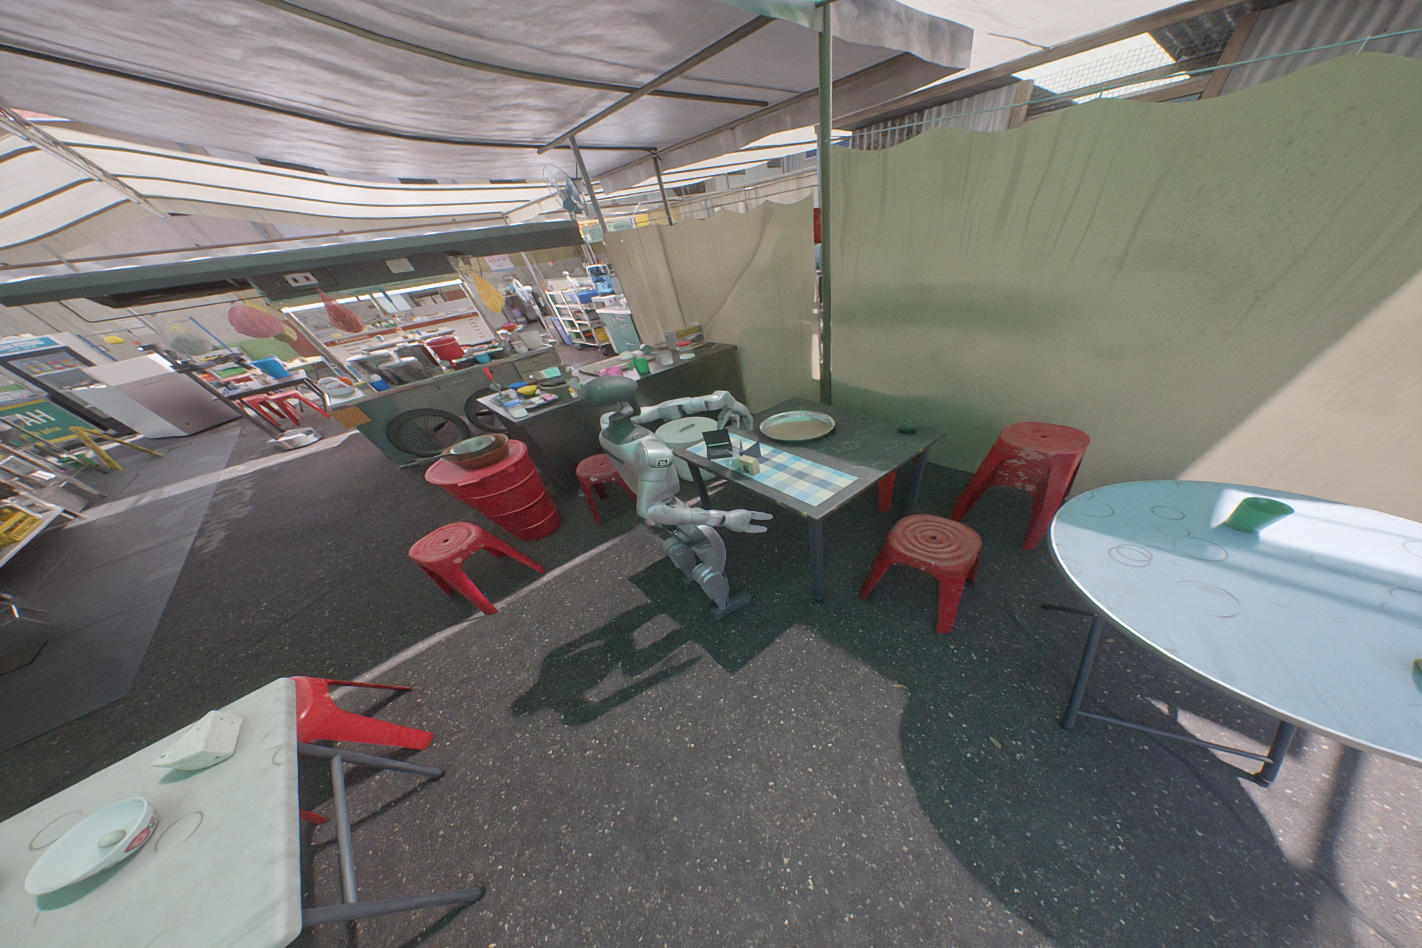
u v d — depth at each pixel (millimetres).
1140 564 877
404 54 1679
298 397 4812
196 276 2048
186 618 2092
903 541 1369
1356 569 800
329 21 1466
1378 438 1164
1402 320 1019
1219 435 1408
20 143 2641
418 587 2060
